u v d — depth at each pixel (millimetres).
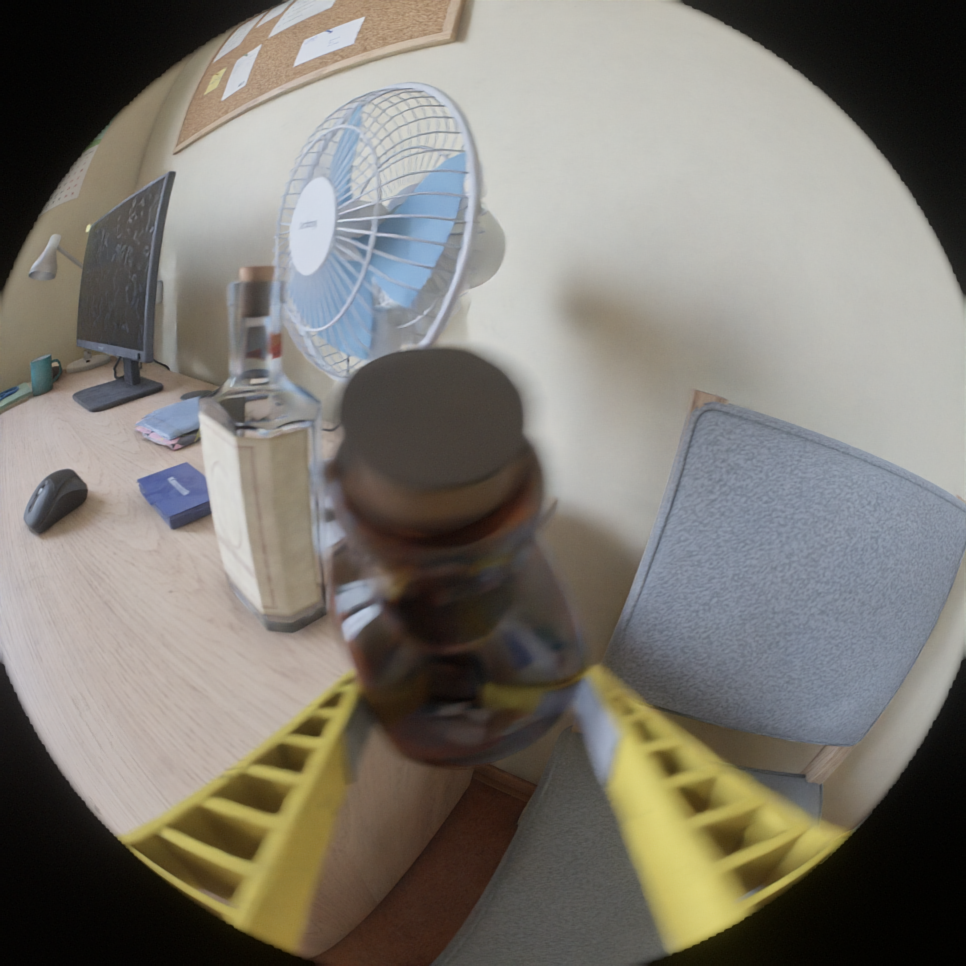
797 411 383
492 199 460
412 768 403
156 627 238
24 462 378
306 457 233
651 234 397
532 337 500
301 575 258
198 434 528
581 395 497
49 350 814
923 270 233
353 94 475
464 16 353
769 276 353
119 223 509
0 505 275
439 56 401
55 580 234
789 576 343
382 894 502
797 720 363
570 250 443
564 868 317
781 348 372
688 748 63
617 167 383
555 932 238
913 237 223
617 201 399
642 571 418
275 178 593
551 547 583
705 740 564
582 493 537
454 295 255
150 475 393
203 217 714
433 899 545
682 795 54
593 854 333
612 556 545
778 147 285
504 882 307
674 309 415
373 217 236
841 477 307
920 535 271
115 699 173
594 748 84
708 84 286
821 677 344
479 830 715
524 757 774
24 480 341
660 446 472
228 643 246
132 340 539
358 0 366
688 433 370
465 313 529
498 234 364
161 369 886
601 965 172
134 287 508
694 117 317
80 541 289
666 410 456
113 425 540
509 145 423
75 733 131
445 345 55
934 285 229
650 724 75
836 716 338
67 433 488
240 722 196
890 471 287
